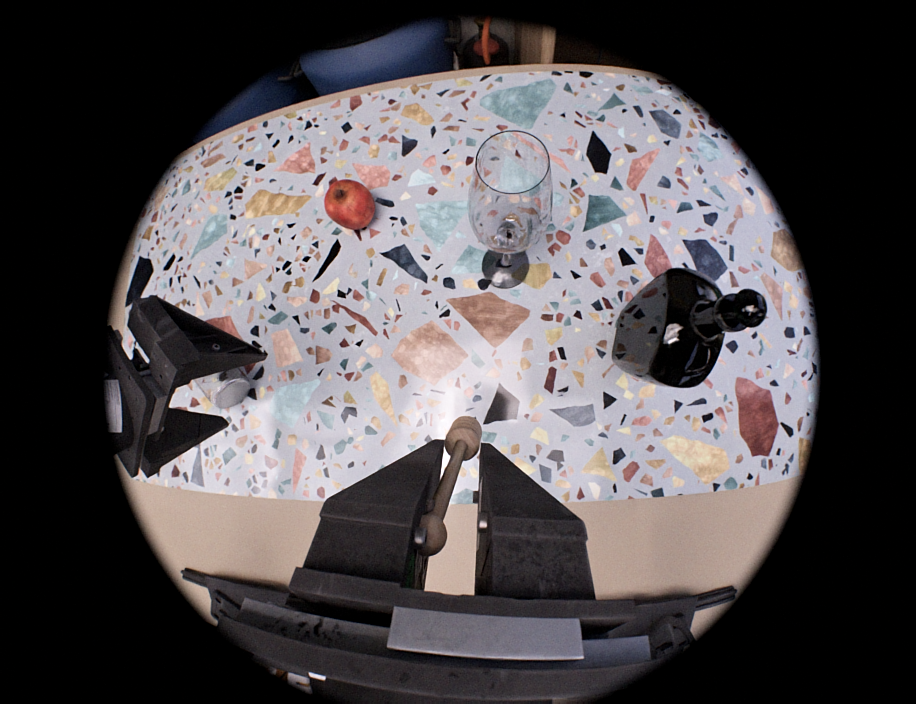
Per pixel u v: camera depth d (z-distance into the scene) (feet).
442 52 2.048
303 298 1.588
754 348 1.337
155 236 1.735
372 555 0.239
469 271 1.496
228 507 1.621
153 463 0.717
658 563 1.368
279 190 1.624
